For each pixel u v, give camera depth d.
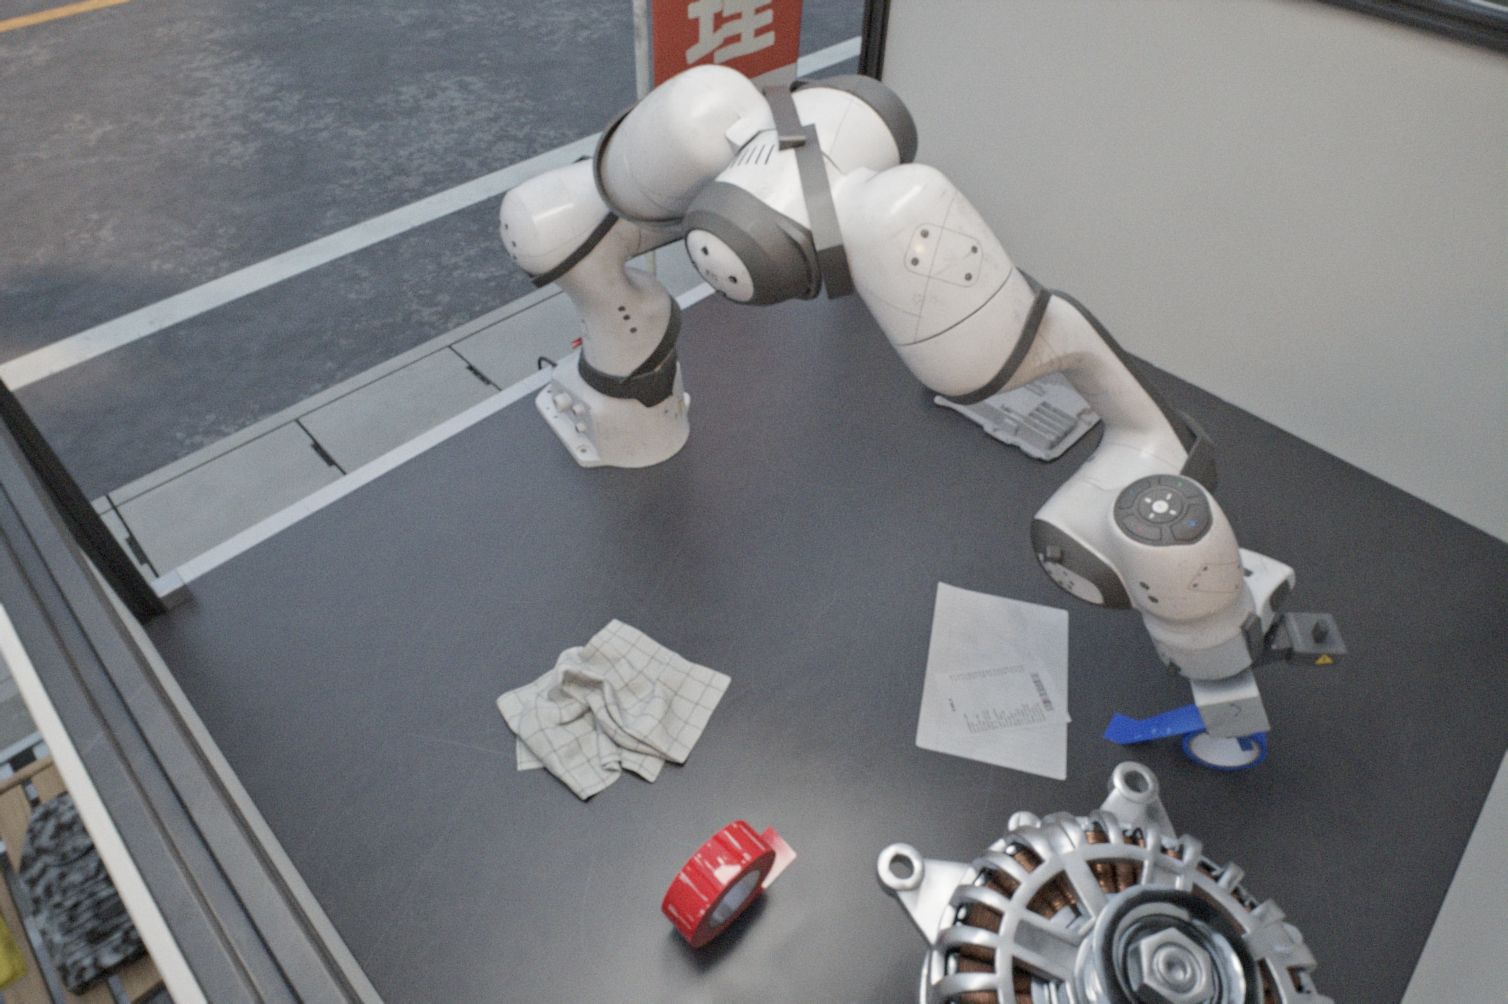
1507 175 0.939
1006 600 1.045
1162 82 1.145
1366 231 1.064
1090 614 1.034
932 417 1.264
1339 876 0.828
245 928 0.268
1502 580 1.080
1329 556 1.101
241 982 0.252
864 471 1.187
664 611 1.025
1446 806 0.877
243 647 0.978
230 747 0.896
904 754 0.908
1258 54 1.051
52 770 1.379
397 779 0.877
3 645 0.327
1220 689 0.777
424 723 0.920
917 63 1.388
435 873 0.815
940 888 0.671
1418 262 1.041
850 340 1.384
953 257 0.647
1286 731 0.933
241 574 1.047
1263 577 0.772
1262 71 1.058
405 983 0.751
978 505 1.149
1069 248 1.363
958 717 0.937
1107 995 0.535
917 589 1.054
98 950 1.172
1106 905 0.572
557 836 0.842
